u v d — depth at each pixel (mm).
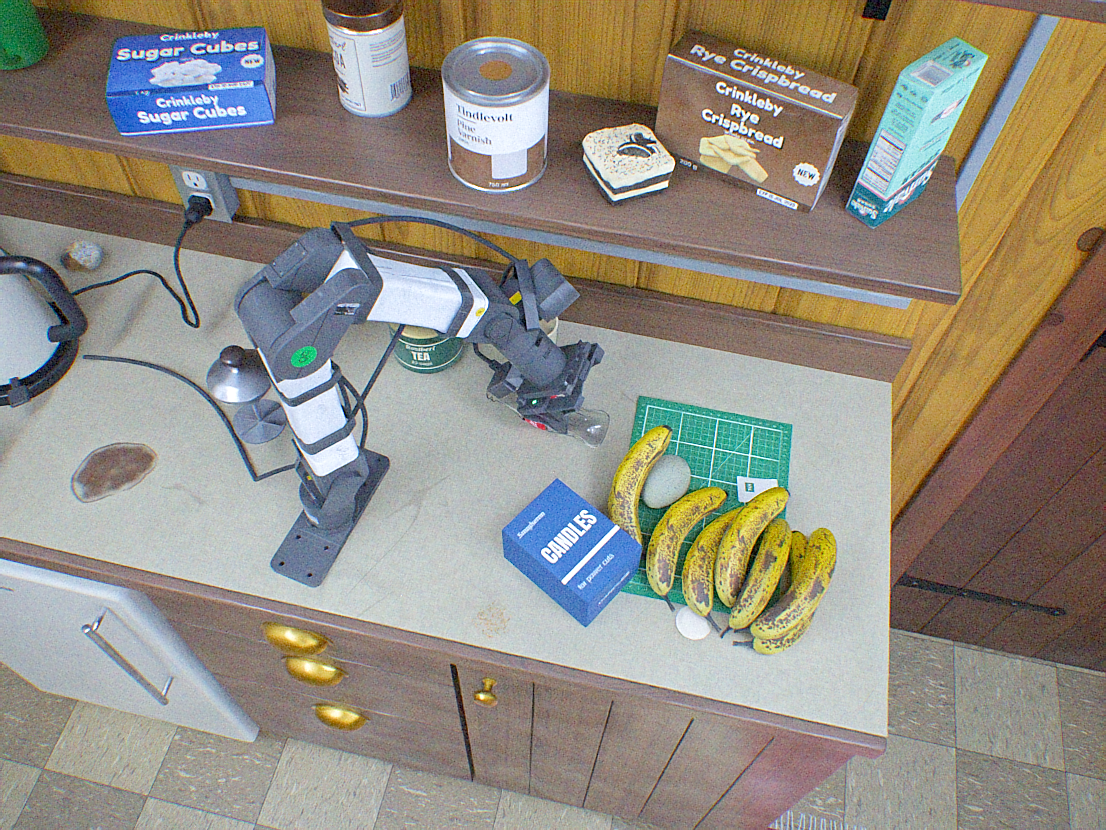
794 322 1305
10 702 1923
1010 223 1108
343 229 909
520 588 1154
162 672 1519
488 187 974
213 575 1149
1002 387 1316
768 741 1185
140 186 1396
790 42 976
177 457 1243
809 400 1333
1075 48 914
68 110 1036
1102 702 2003
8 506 1193
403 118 1046
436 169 1000
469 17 1036
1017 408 1346
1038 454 1454
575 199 980
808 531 1213
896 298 1226
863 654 1120
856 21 941
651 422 1298
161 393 1301
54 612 1361
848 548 1201
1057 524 1599
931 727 1961
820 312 1297
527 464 1256
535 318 1081
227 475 1230
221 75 996
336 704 1511
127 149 1012
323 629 1130
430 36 1066
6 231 1468
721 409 1319
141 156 1017
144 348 1345
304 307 857
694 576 1128
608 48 1029
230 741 1896
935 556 1775
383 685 1357
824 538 1135
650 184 965
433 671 1247
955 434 1452
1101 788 1900
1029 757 1931
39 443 1248
